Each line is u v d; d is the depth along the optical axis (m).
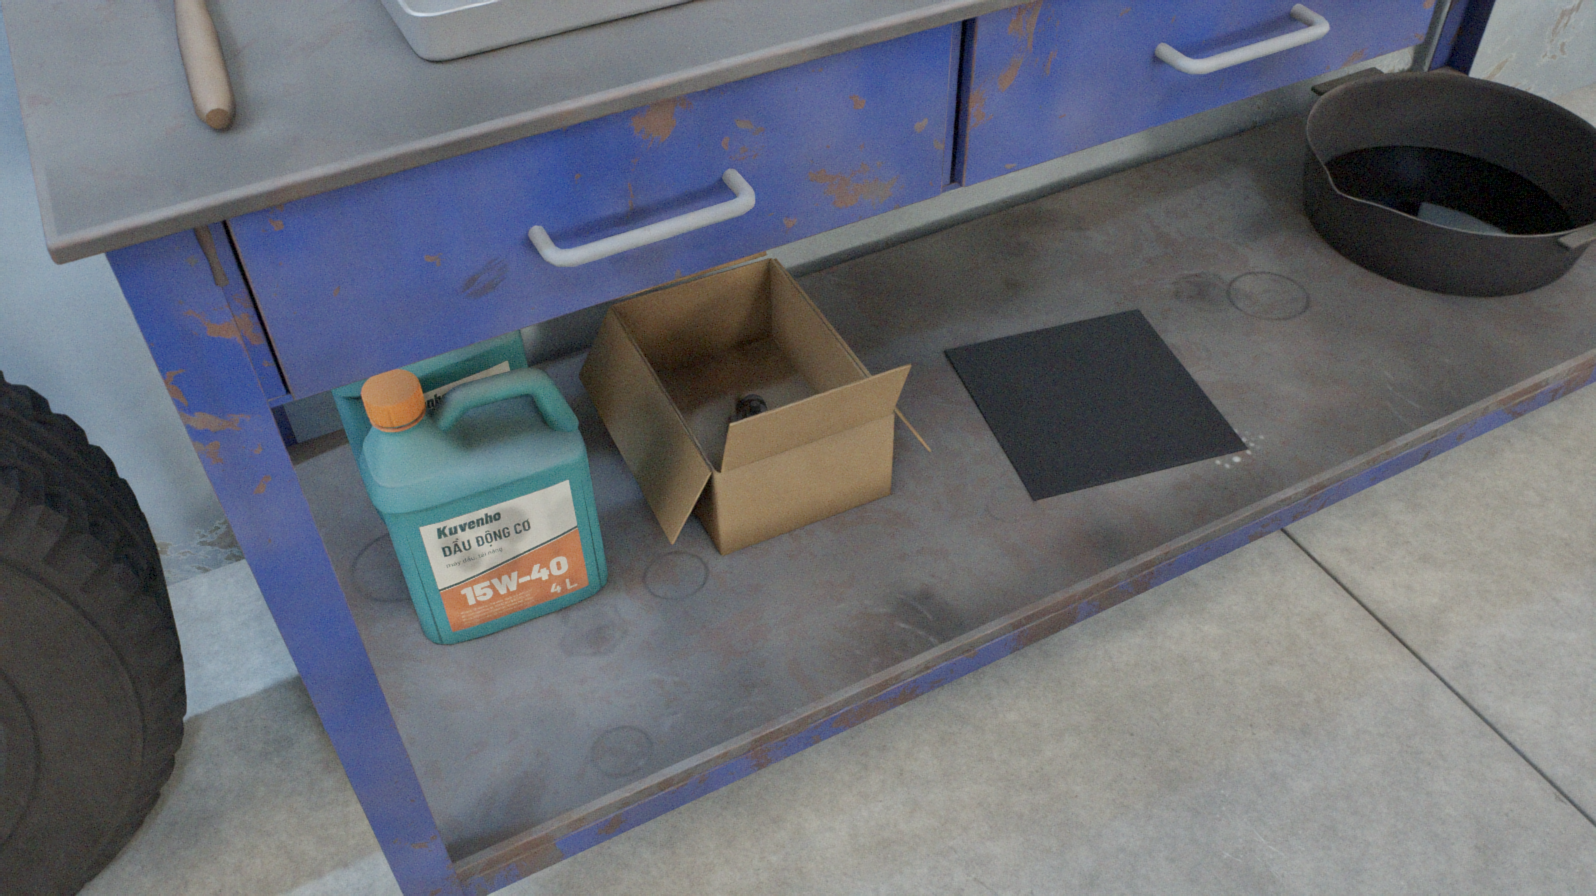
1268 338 1.611
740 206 0.752
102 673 1.073
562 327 1.621
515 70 0.716
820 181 0.816
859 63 0.774
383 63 0.724
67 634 1.032
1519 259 1.603
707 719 1.226
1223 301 1.664
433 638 1.281
